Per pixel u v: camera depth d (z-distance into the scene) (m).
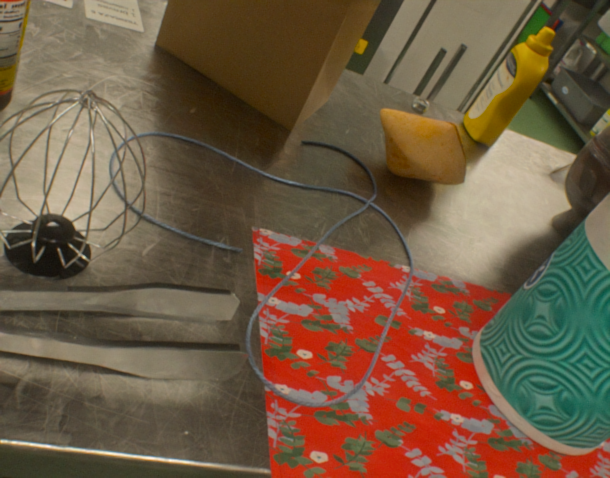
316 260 0.598
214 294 0.459
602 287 0.471
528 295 0.541
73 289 0.423
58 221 0.462
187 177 0.609
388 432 0.480
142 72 0.719
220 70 0.760
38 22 0.703
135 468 0.387
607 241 0.473
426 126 0.763
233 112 0.740
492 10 2.714
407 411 0.504
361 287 0.597
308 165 0.724
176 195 0.582
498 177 0.933
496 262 0.744
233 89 0.768
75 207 0.515
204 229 0.563
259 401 0.451
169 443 0.397
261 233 0.593
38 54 0.656
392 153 0.763
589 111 4.035
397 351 0.552
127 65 0.716
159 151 0.621
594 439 0.530
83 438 0.376
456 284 0.671
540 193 0.956
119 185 0.558
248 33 0.718
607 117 3.919
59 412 0.382
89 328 0.435
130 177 0.573
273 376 0.472
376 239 0.670
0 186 0.497
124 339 0.441
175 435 0.403
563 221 0.876
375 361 0.526
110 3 0.811
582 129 4.021
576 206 0.838
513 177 0.958
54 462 0.372
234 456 0.410
